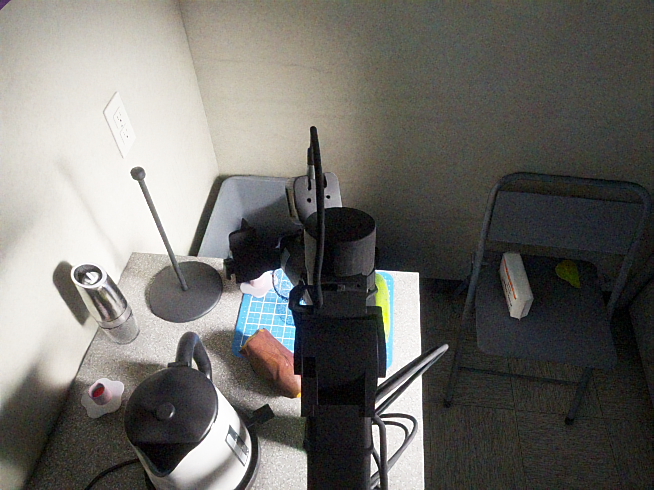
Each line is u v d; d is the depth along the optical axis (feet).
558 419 5.665
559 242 4.708
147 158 3.661
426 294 6.794
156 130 3.782
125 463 2.567
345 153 5.075
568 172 4.961
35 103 2.396
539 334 4.748
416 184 5.303
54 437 2.679
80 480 2.536
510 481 5.253
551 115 4.479
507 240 4.778
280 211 5.482
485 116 4.560
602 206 4.499
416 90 4.426
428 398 5.851
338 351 1.240
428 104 4.525
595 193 5.136
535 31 3.910
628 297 6.372
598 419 5.657
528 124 4.577
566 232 4.655
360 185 5.401
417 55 4.169
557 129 4.586
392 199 5.515
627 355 6.159
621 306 6.541
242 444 2.353
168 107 3.976
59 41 2.545
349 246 1.294
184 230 4.529
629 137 4.571
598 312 4.893
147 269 3.401
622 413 5.696
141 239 3.656
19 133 2.301
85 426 2.714
